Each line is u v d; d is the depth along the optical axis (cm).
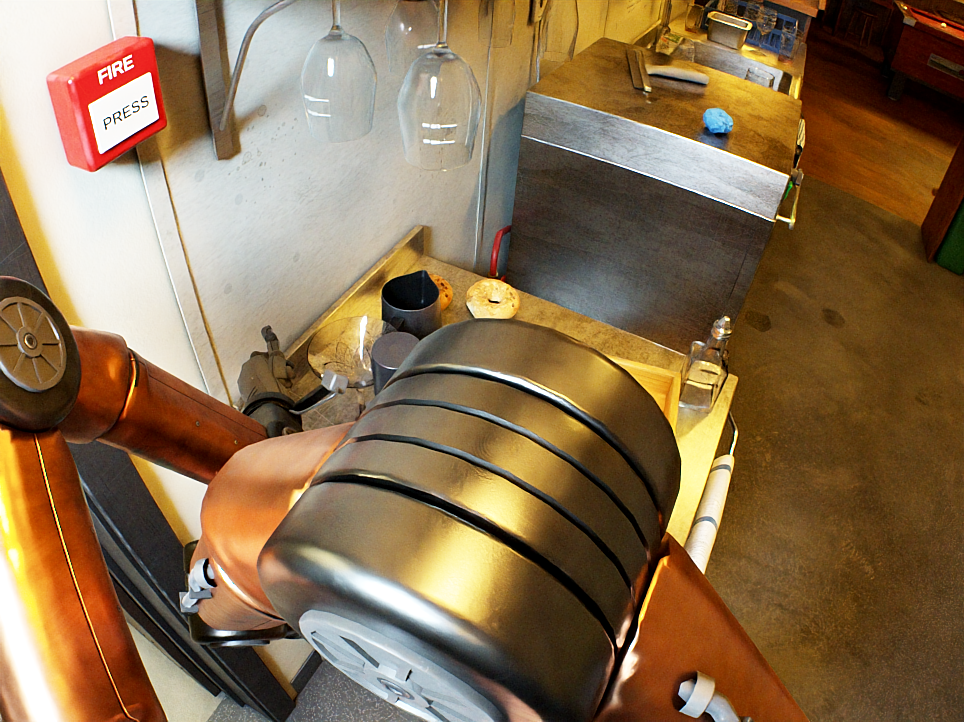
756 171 106.5
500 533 13.2
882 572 169.5
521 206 137.3
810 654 152.5
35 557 25.9
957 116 499.0
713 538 86.0
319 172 78.4
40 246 45.4
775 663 151.3
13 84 36.4
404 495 13.5
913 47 439.0
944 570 169.0
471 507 13.3
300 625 15.1
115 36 42.5
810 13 244.4
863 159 371.6
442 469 13.9
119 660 27.8
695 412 91.4
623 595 14.4
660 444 16.5
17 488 26.6
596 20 151.3
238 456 24.0
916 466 198.1
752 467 196.0
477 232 135.3
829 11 671.2
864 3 637.9
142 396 40.3
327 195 82.1
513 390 15.4
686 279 129.0
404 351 62.0
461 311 103.1
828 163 357.0
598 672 13.5
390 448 14.7
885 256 289.7
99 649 26.9
